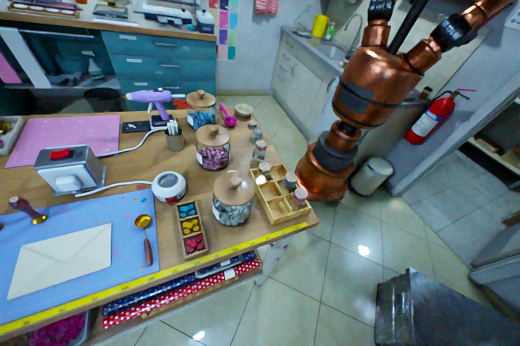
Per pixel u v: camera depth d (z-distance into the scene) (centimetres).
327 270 145.6
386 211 197.7
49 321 38.4
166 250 49.9
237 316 116.3
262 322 116.9
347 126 131.9
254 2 215.8
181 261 48.9
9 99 165.9
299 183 162.5
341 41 239.3
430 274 161.3
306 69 222.3
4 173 54.1
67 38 174.6
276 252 86.9
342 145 135.4
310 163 150.2
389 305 124.9
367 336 123.4
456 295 116.9
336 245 160.8
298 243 155.0
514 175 305.2
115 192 57.2
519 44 123.2
